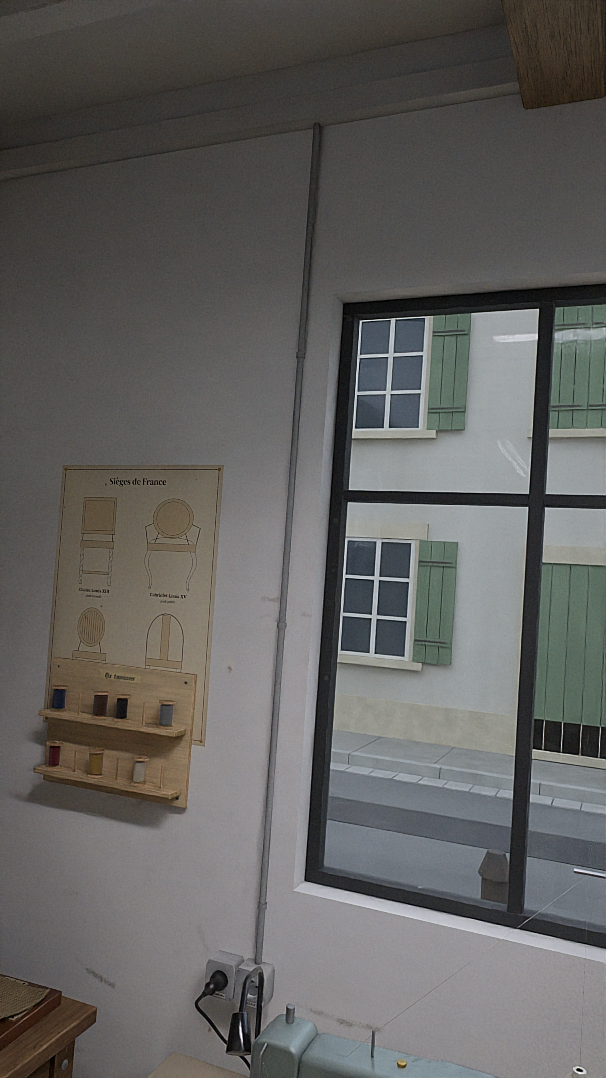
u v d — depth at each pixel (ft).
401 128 5.702
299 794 5.613
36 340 6.837
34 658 6.587
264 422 5.942
